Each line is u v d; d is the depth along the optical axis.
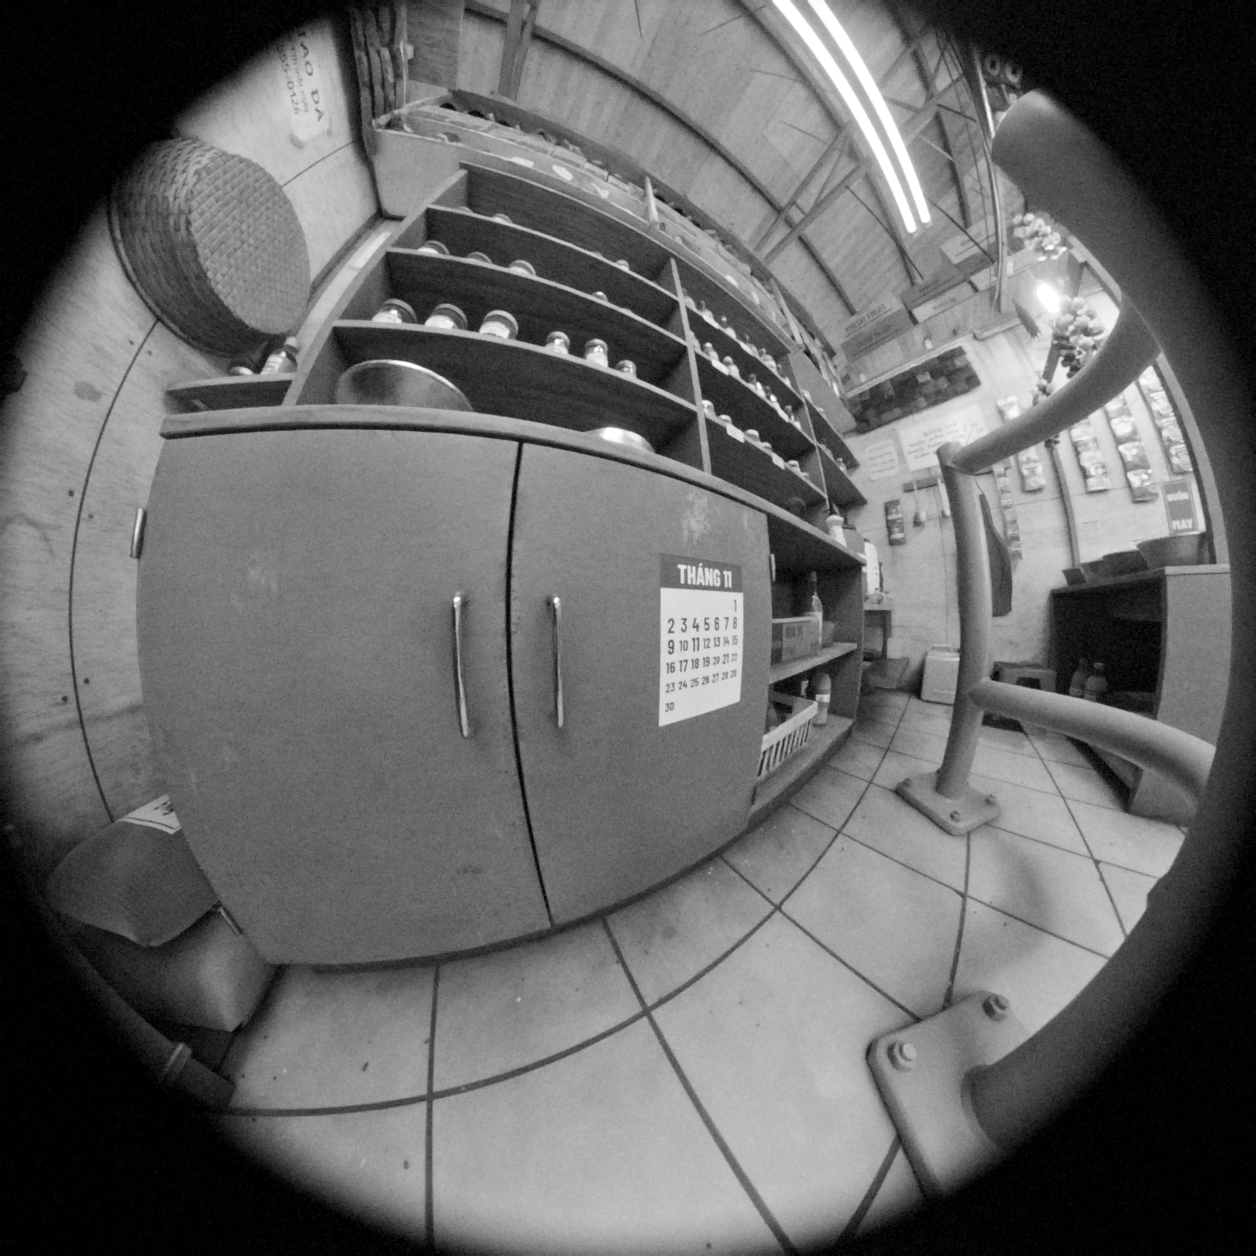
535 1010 0.133
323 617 0.141
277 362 0.170
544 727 0.234
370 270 0.168
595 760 0.259
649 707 0.291
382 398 0.173
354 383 0.152
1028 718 0.196
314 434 0.123
